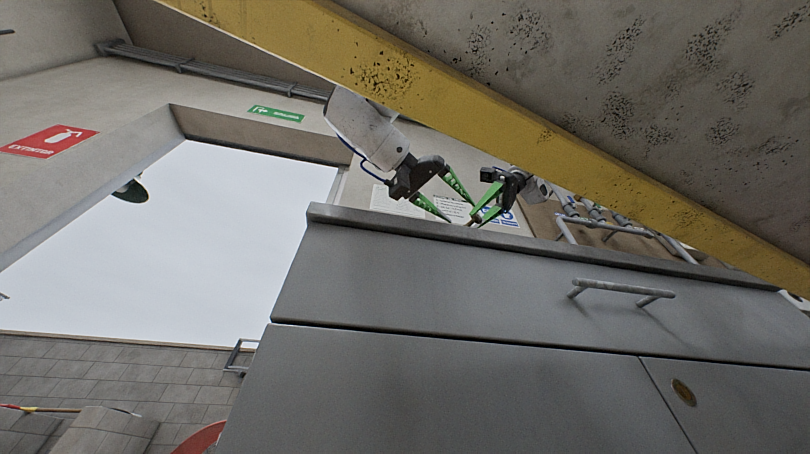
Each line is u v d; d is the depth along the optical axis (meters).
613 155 0.188
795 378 0.361
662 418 0.280
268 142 1.746
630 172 0.168
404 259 0.359
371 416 0.224
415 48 0.136
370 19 0.132
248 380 0.223
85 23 1.681
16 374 3.004
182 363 3.419
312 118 1.830
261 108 1.761
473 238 0.404
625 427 0.265
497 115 0.139
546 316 0.343
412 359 0.266
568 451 0.238
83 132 1.209
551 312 0.349
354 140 0.484
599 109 0.164
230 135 1.711
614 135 0.177
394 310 0.301
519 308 0.342
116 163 1.307
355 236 0.369
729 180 0.204
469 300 0.334
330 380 0.237
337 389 0.233
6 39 1.354
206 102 1.662
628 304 0.393
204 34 2.016
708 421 0.289
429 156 0.532
